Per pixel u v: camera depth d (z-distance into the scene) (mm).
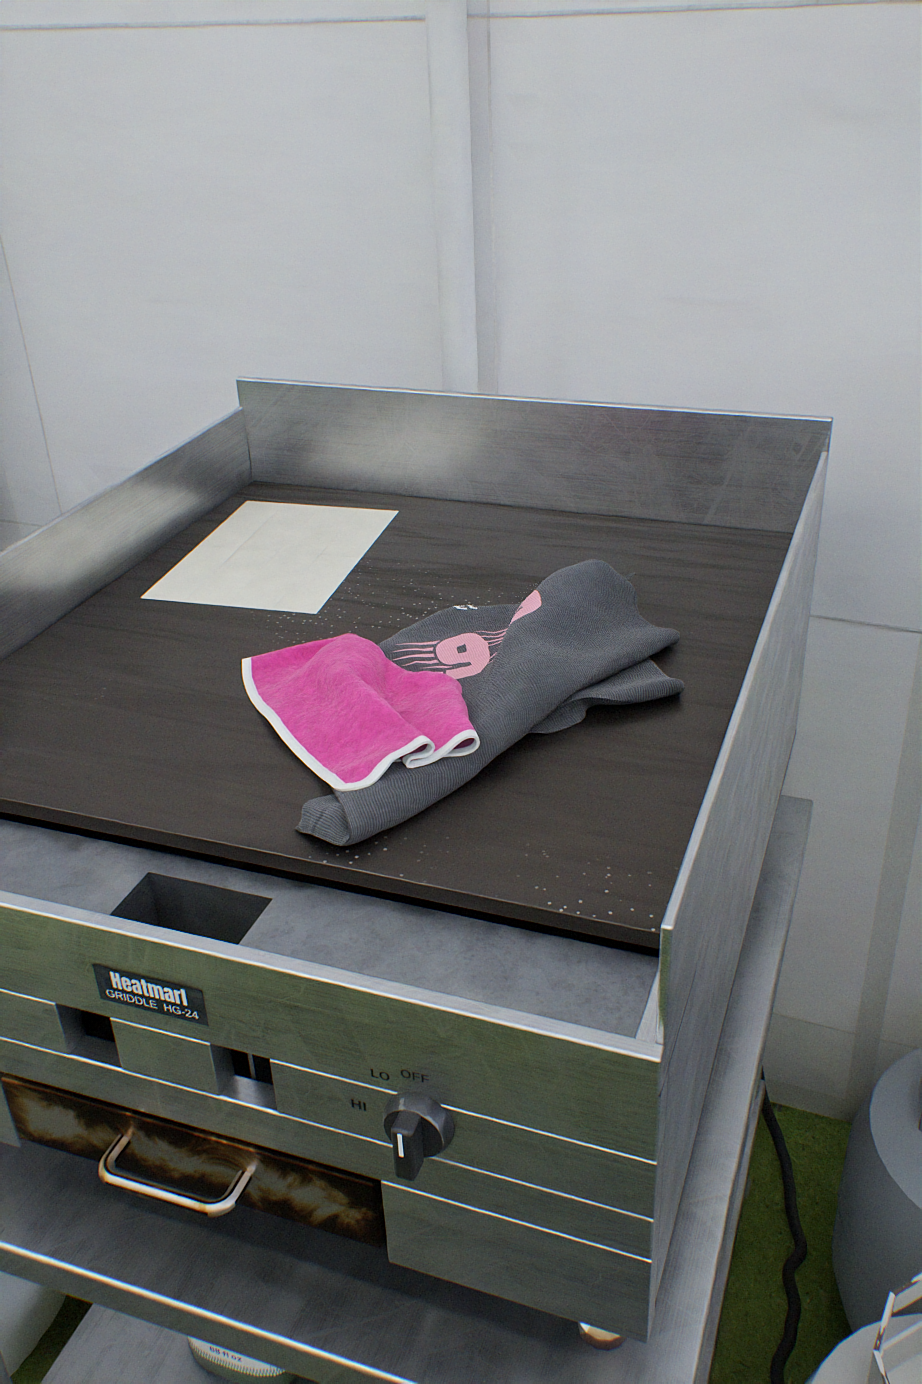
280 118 1287
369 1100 715
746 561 1130
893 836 1444
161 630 1056
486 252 1279
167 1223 922
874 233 1150
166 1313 876
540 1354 825
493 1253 744
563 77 1174
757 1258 1544
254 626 1056
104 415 1547
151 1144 813
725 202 1181
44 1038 800
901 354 1190
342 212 1314
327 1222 786
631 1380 808
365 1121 726
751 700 789
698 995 738
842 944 1547
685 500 1203
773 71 1115
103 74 1336
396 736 827
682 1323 840
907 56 1074
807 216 1162
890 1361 1041
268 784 848
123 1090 797
